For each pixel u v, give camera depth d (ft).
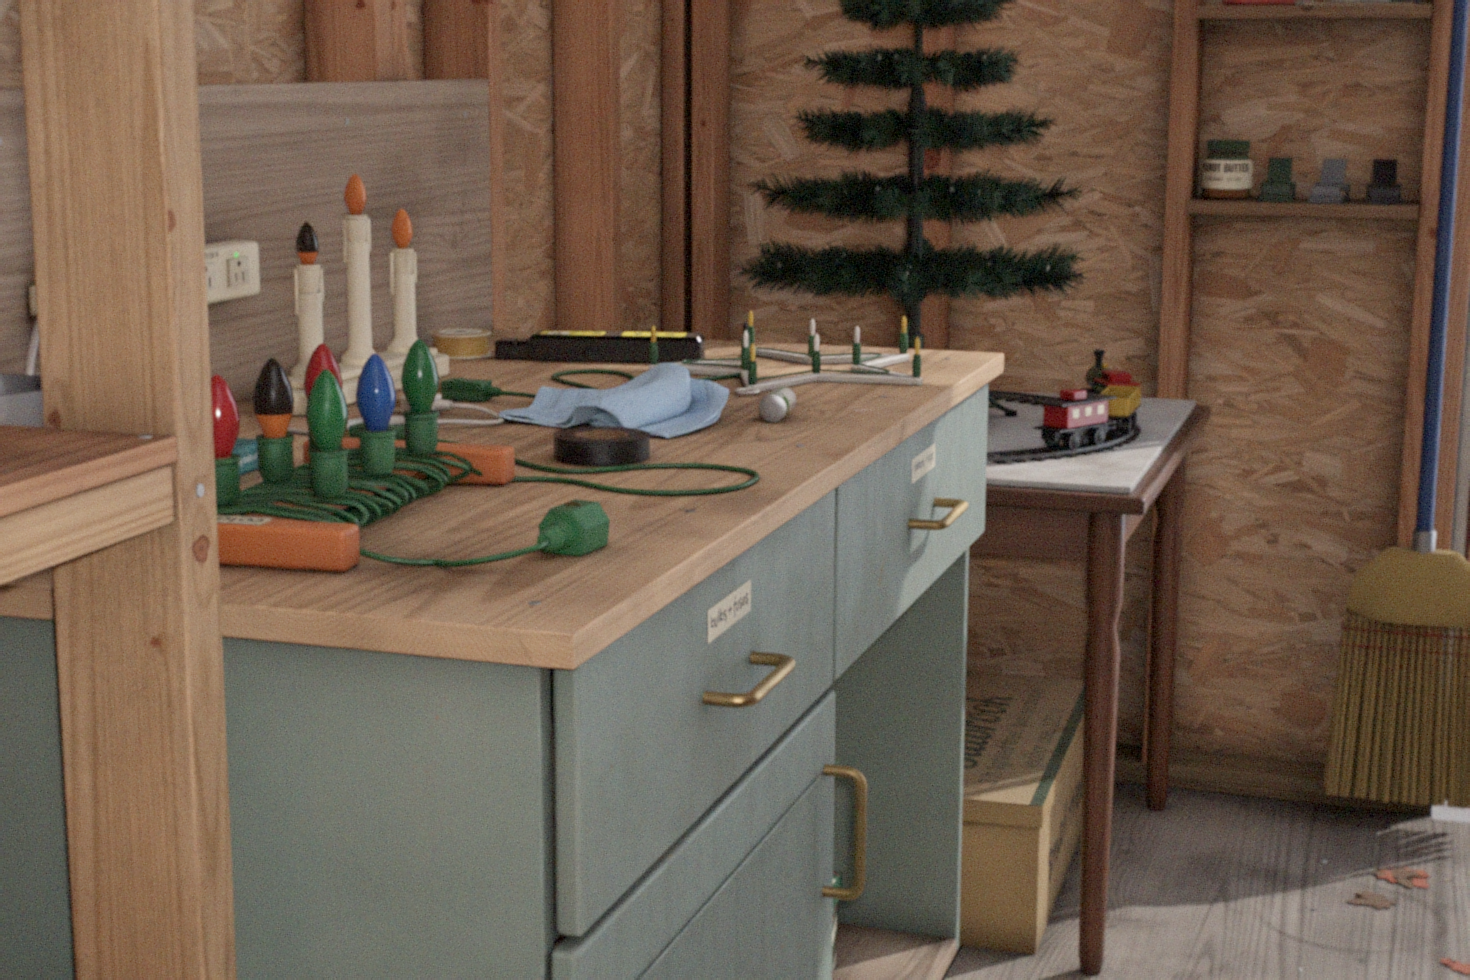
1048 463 8.955
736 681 5.266
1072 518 8.640
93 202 3.957
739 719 5.309
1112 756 8.782
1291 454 11.033
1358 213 10.279
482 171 8.516
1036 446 9.344
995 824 9.106
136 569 4.076
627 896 4.656
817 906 6.098
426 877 4.418
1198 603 11.323
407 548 4.855
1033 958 9.132
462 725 4.326
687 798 4.965
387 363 7.102
